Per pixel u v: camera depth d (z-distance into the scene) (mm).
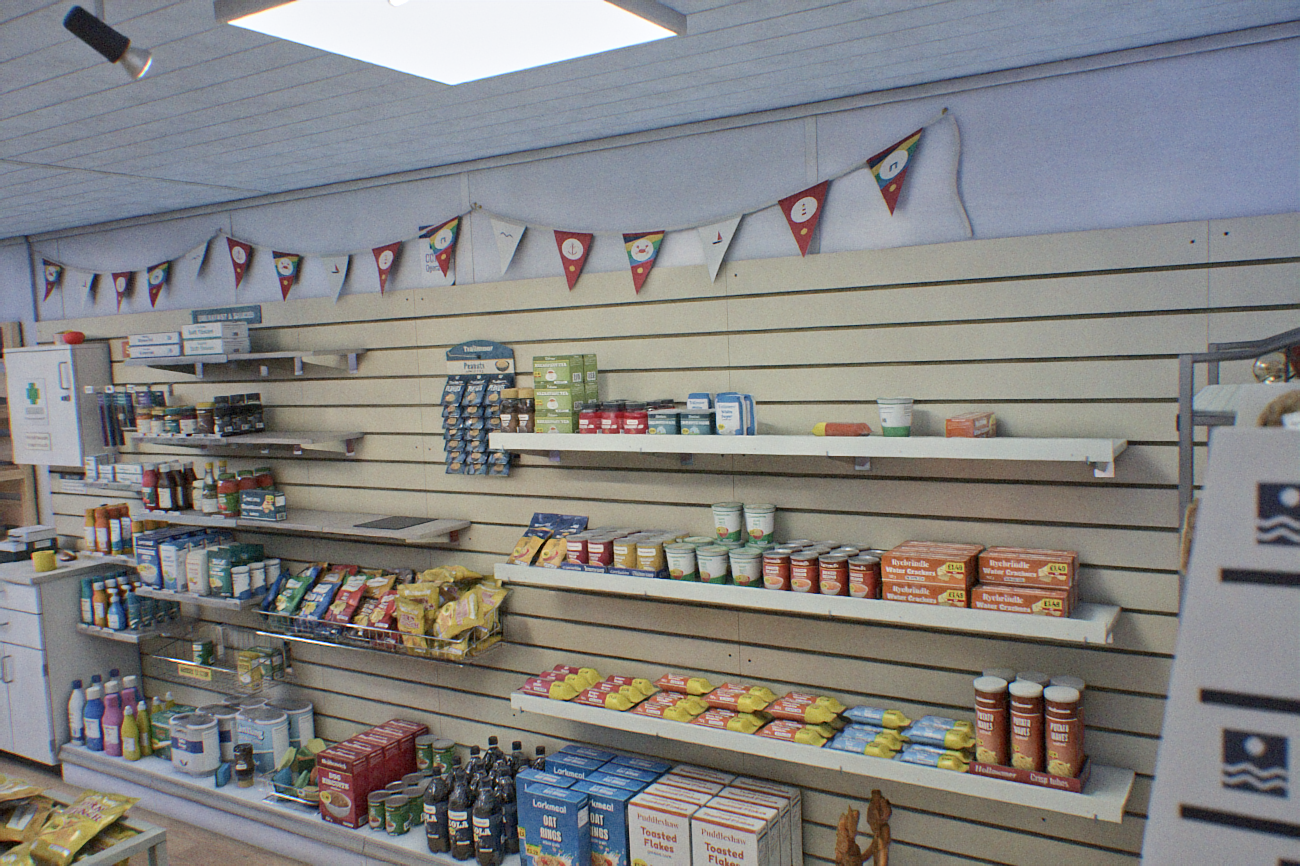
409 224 3565
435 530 3374
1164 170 2350
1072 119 2440
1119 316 2422
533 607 3417
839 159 2745
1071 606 2395
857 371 2756
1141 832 2495
